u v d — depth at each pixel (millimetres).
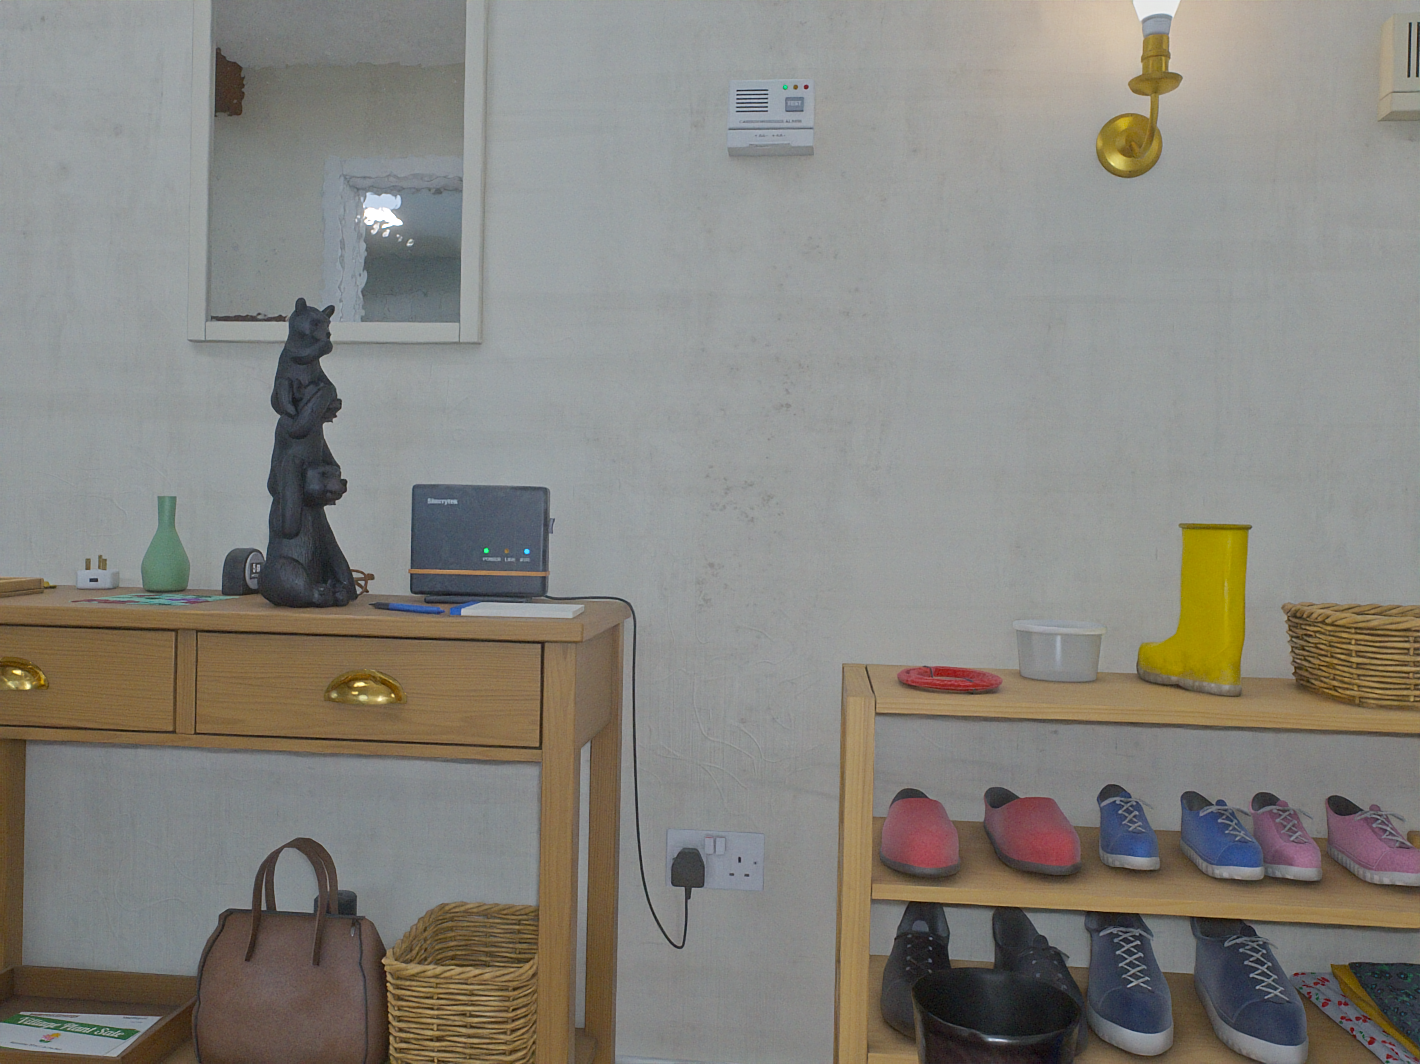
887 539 1658
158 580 1653
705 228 1682
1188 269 1614
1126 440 1624
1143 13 1488
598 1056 1644
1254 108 1603
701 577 1686
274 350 1749
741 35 1675
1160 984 1380
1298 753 1603
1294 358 1600
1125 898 1308
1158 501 1620
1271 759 1607
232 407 1756
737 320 1678
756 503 1677
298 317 1467
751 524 1678
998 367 1641
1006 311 1639
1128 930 1448
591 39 1697
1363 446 1592
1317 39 1594
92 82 1775
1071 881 1362
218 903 1764
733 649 1682
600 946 1643
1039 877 1375
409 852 1733
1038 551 1637
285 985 1516
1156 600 1621
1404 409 1586
